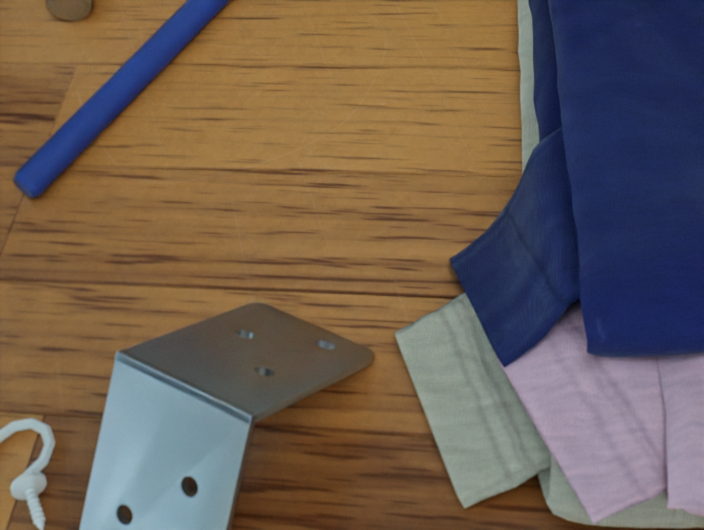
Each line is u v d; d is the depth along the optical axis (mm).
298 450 377
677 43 408
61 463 385
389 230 418
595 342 342
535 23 438
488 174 425
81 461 384
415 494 365
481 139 434
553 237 372
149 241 428
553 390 351
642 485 329
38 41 488
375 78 456
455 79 451
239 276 415
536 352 360
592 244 353
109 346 406
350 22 473
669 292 339
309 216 425
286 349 378
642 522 340
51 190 446
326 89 456
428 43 462
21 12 499
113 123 460
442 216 418
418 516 361
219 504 341
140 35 483
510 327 367
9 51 487
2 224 440
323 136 444
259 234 423
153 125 457
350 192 428
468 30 463
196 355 362
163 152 449
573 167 376
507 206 403
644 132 379
